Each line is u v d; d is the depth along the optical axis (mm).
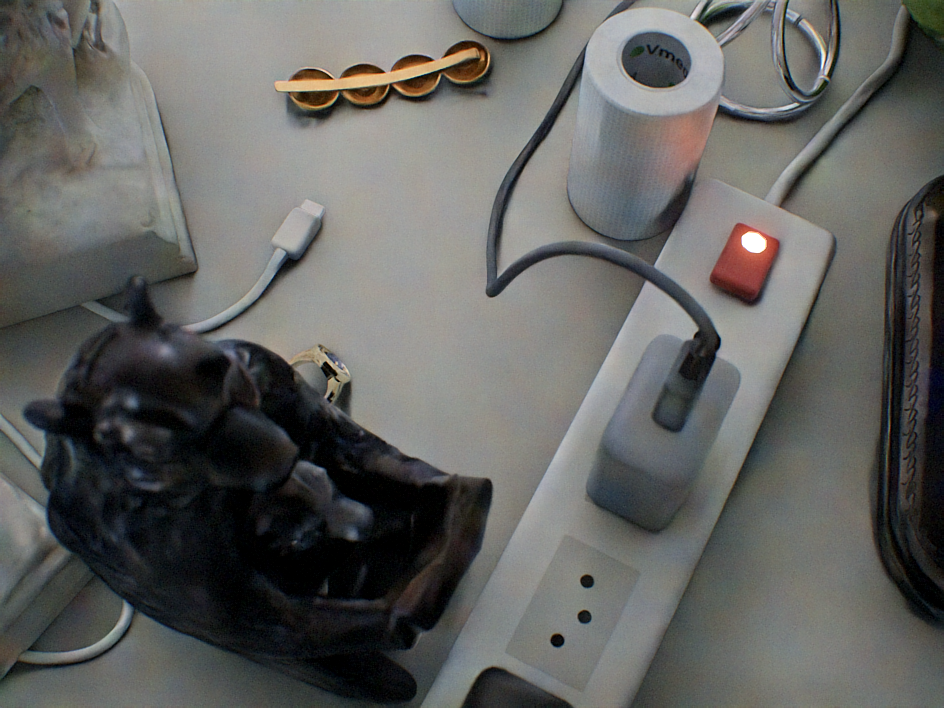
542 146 430
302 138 430
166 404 213
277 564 276
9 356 392
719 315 365
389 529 340
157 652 352
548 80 443
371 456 299
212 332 397
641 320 364
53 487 249
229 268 407
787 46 452
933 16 390
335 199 419
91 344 218
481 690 272
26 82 338
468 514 274
